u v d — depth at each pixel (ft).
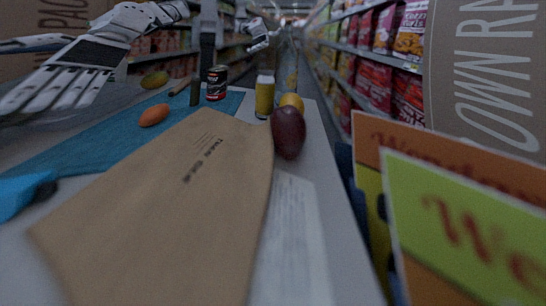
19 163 1.017
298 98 1.236
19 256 0.692
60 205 0.779
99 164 0.922
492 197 0.543
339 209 0.733
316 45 10.585
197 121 1.171
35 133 1.254
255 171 0.805
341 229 0.681
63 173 0.912
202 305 0.532
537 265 0.537
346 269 0.608
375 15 3.609
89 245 0.656
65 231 0.703
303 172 0.850
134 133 1.106
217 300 0.535
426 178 0.569
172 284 0.561
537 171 0.716
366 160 0.823
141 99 1.586
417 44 2.120
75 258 0.639
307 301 0.551
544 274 0.536
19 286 0.635
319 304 0.551
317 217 0.696
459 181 0.554
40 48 1.818
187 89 1.688
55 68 1.069
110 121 1.256
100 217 0.713
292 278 0.575
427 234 0.577
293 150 0.851
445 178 0.560
